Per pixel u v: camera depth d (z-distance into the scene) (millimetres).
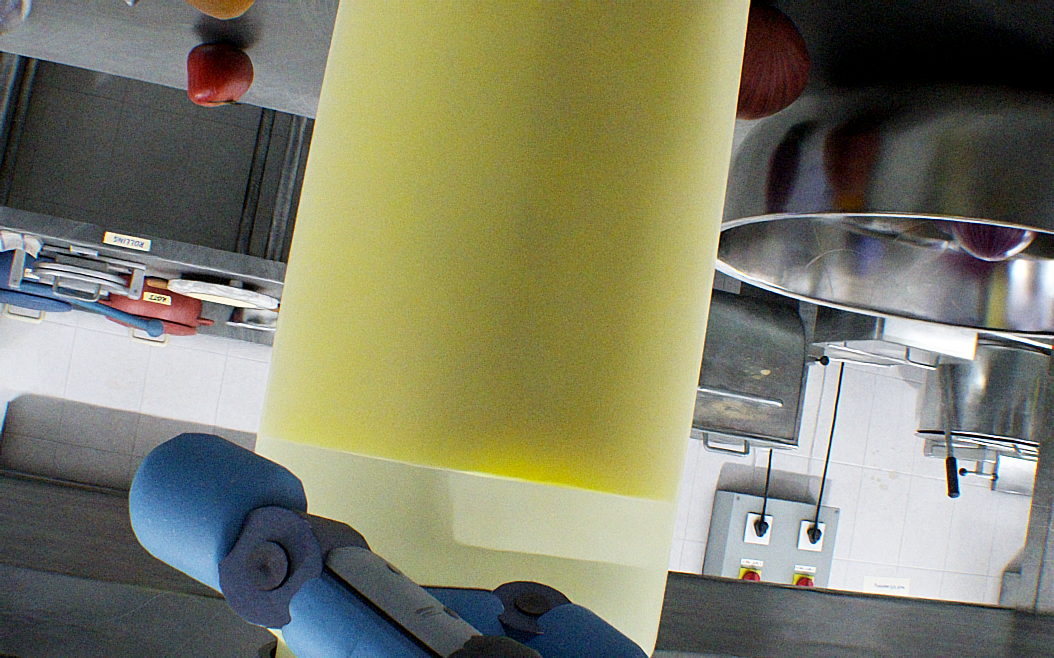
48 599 436
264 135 3241
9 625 430
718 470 3737
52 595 436
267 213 3321
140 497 148
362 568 139
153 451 152
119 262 2655
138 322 2697
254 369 3295
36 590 435
